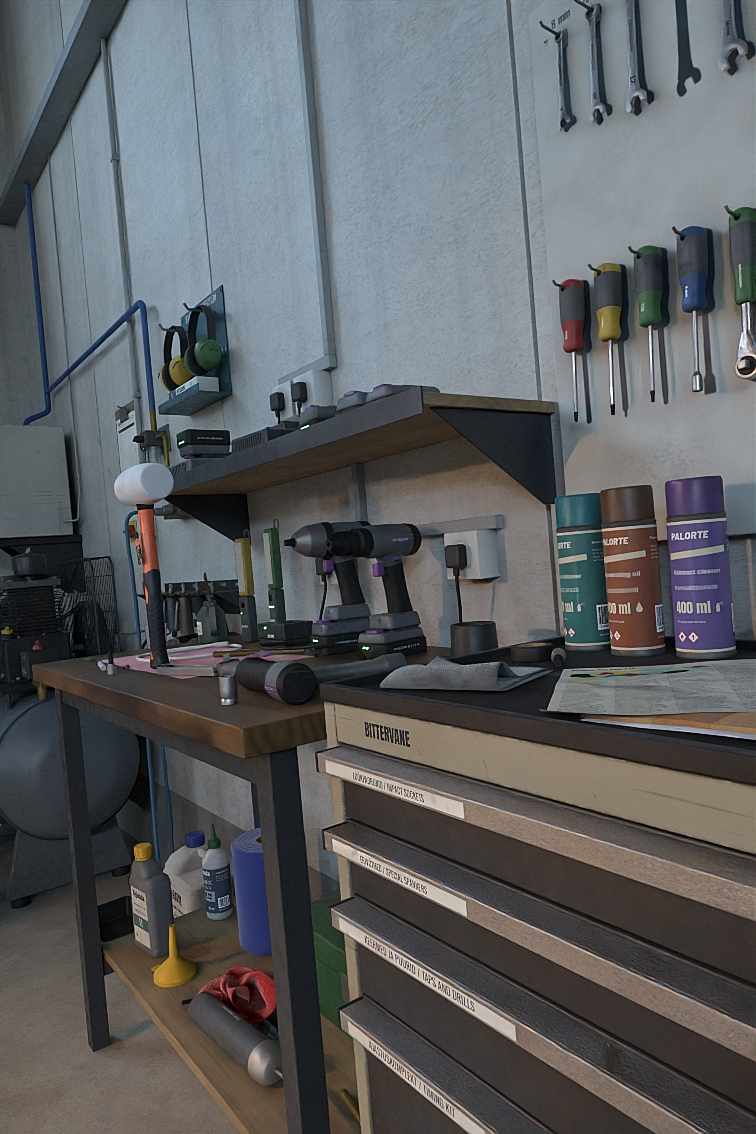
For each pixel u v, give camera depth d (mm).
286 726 887
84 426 3226
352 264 1583
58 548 3340
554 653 928
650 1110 509
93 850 2697
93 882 1746
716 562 872
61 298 3298
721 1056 499
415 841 751
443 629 1444
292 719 893
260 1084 1239
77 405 3284
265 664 1034
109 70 2637
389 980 809
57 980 2062
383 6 1436
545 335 1188
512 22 1190
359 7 1494
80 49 2660
